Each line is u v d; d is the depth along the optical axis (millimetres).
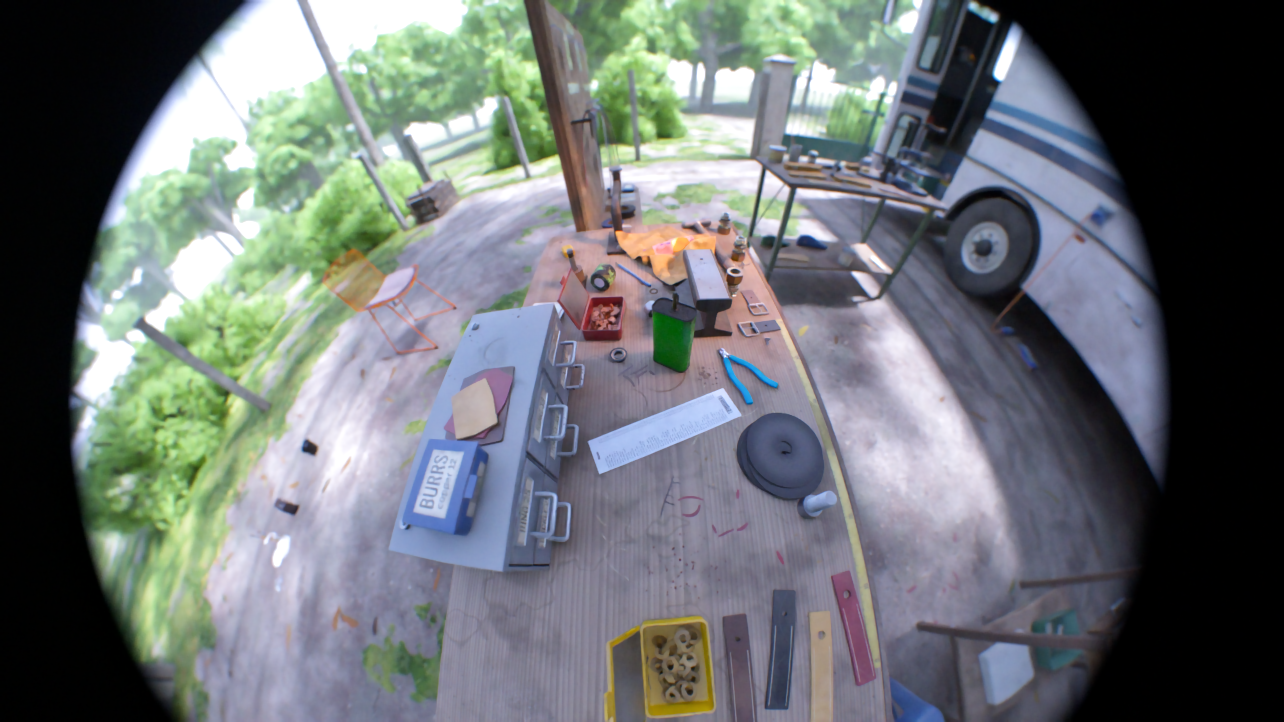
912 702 380
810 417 418
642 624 287
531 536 294
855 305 1653
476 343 401
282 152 4399
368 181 3237
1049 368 1135
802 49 5096
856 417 1231
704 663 264
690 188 2996
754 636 275
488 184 4415
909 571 825
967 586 716
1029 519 747
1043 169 670
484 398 331
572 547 361
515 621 313
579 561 350
